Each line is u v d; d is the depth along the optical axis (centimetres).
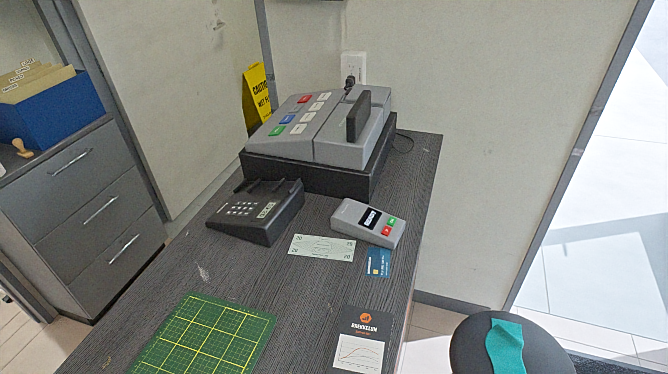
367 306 77.1
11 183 135.6
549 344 108.0
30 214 143.9
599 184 257.6
